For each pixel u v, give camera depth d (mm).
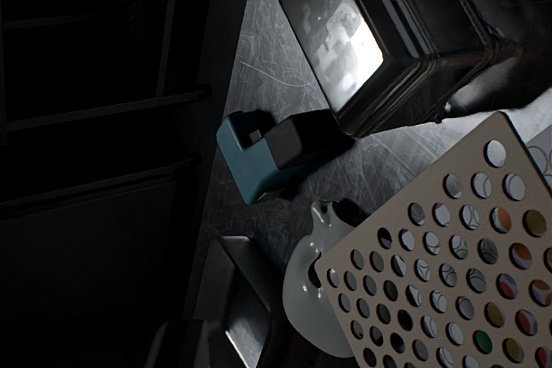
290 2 511
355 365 725
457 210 378
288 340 832
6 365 3099
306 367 811
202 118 2807
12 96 2884
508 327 366
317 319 681
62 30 3042
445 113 545
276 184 744
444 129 550
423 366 431
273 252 817
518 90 484
